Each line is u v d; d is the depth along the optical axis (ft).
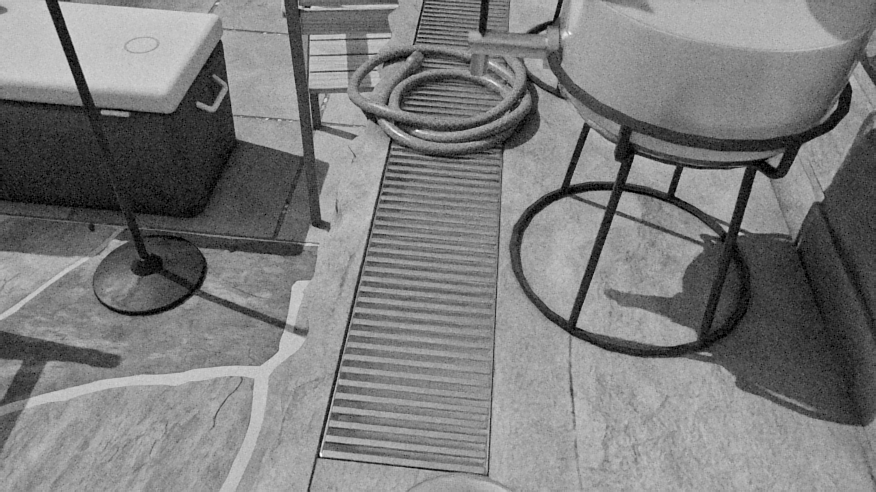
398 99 2.809
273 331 5.729
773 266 2.278
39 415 5.114
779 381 1.960
